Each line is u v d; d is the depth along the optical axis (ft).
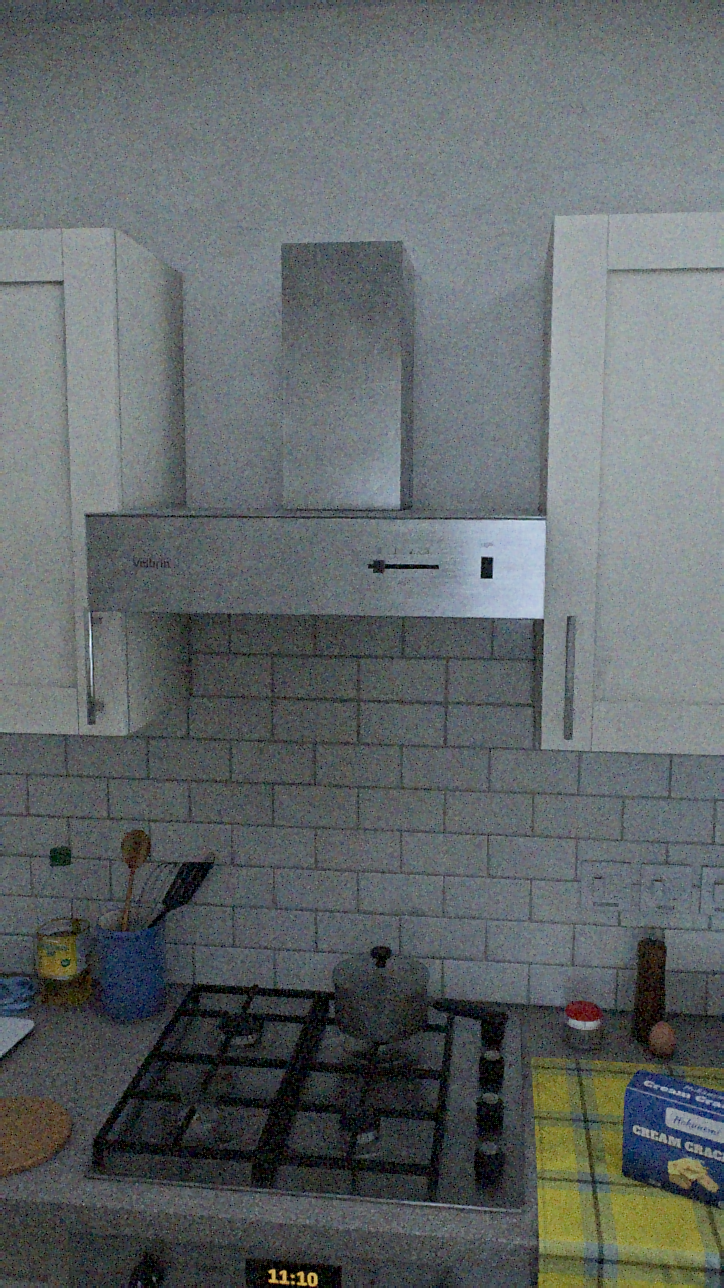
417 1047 5.778
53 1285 4.758
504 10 5.599
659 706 4.910
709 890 6.042
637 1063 5.672
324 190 5.829
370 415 5.311
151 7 5.695
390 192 5.790
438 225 5.783
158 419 5.629
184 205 5.930
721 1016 6.176
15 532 5.193
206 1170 4.733
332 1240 4.419
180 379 5.989
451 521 4.453
